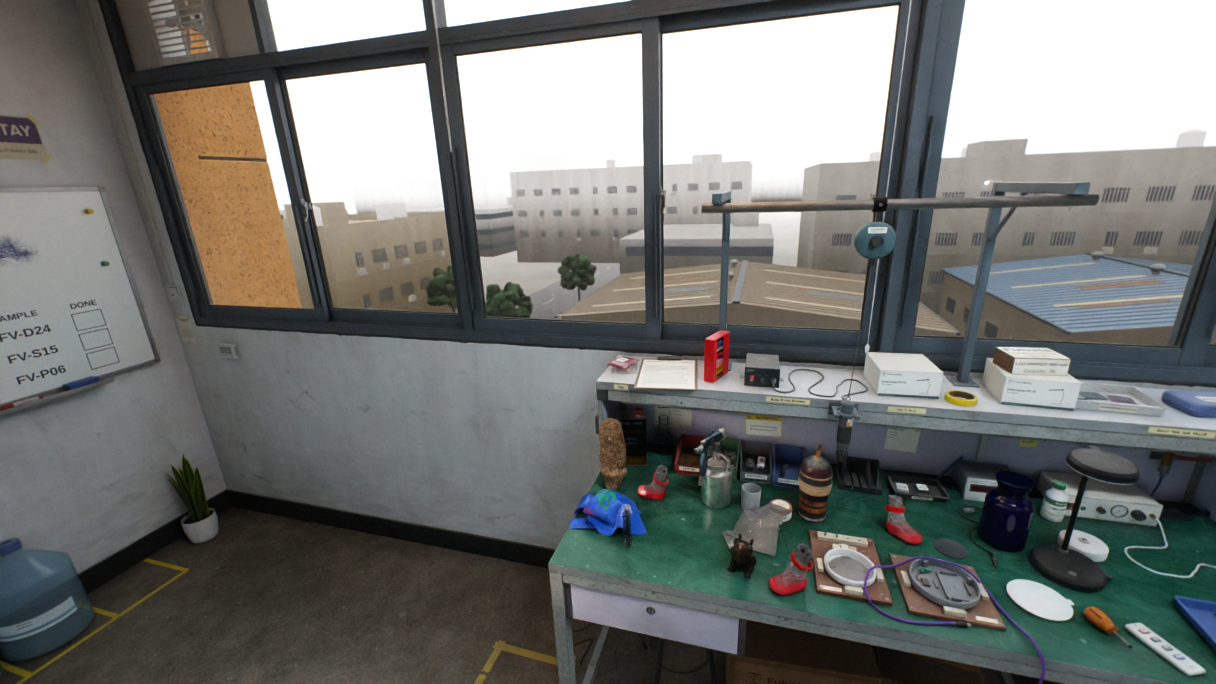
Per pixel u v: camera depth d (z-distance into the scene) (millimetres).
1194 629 1104
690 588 1266
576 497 2245
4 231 2030
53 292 2181
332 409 2515
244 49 2077
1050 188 1131
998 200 1096
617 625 1375
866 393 1526
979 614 1150
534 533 2381
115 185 2382
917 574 1264
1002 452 1626
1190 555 1314
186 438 2740
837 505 1567
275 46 2068
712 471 1543
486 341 2130
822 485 1447
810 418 1531
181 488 2588
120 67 2246
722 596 1239
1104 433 1316
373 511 2658
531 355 2087
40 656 2035
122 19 2206
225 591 2338
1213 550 1329
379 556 2529
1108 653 1057
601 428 1617
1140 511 1414
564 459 2200
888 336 1671
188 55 2122
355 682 1878
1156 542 1364
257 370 2584
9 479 2091
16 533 2119
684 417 1911
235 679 1907
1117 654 1054
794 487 1658
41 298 2145
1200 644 1069
